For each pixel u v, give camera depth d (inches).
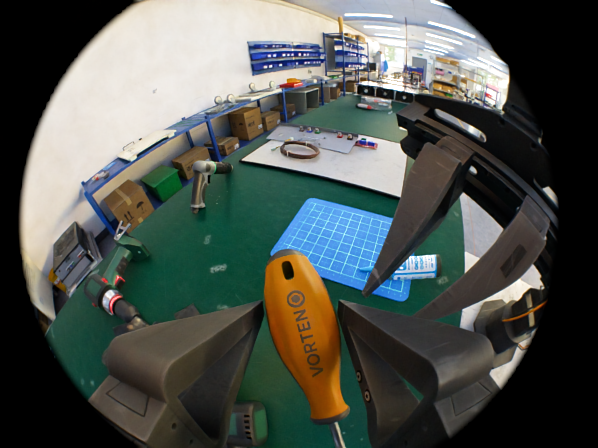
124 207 58.56
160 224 22.03
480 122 2.68
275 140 34.68
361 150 29.32
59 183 44.24
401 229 3.16
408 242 3.06
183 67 73.99
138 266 17.54
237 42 90.80
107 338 11.52
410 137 4.86
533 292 7.70
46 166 36.12
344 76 176.04
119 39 38.89
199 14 61.35
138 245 16.55
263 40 105.08
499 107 131.19
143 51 52.49
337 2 97.55
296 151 30.44
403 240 3.10
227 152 96.51
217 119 107.31
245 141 108.70
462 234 16.26
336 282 14.94
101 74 42.23
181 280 16.15
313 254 16.93
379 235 17.56
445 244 15.81
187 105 87.00
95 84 42.34
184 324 2.12
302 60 140.67
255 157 30.38
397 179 23.12
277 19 103.16
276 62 119.77
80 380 7.41
